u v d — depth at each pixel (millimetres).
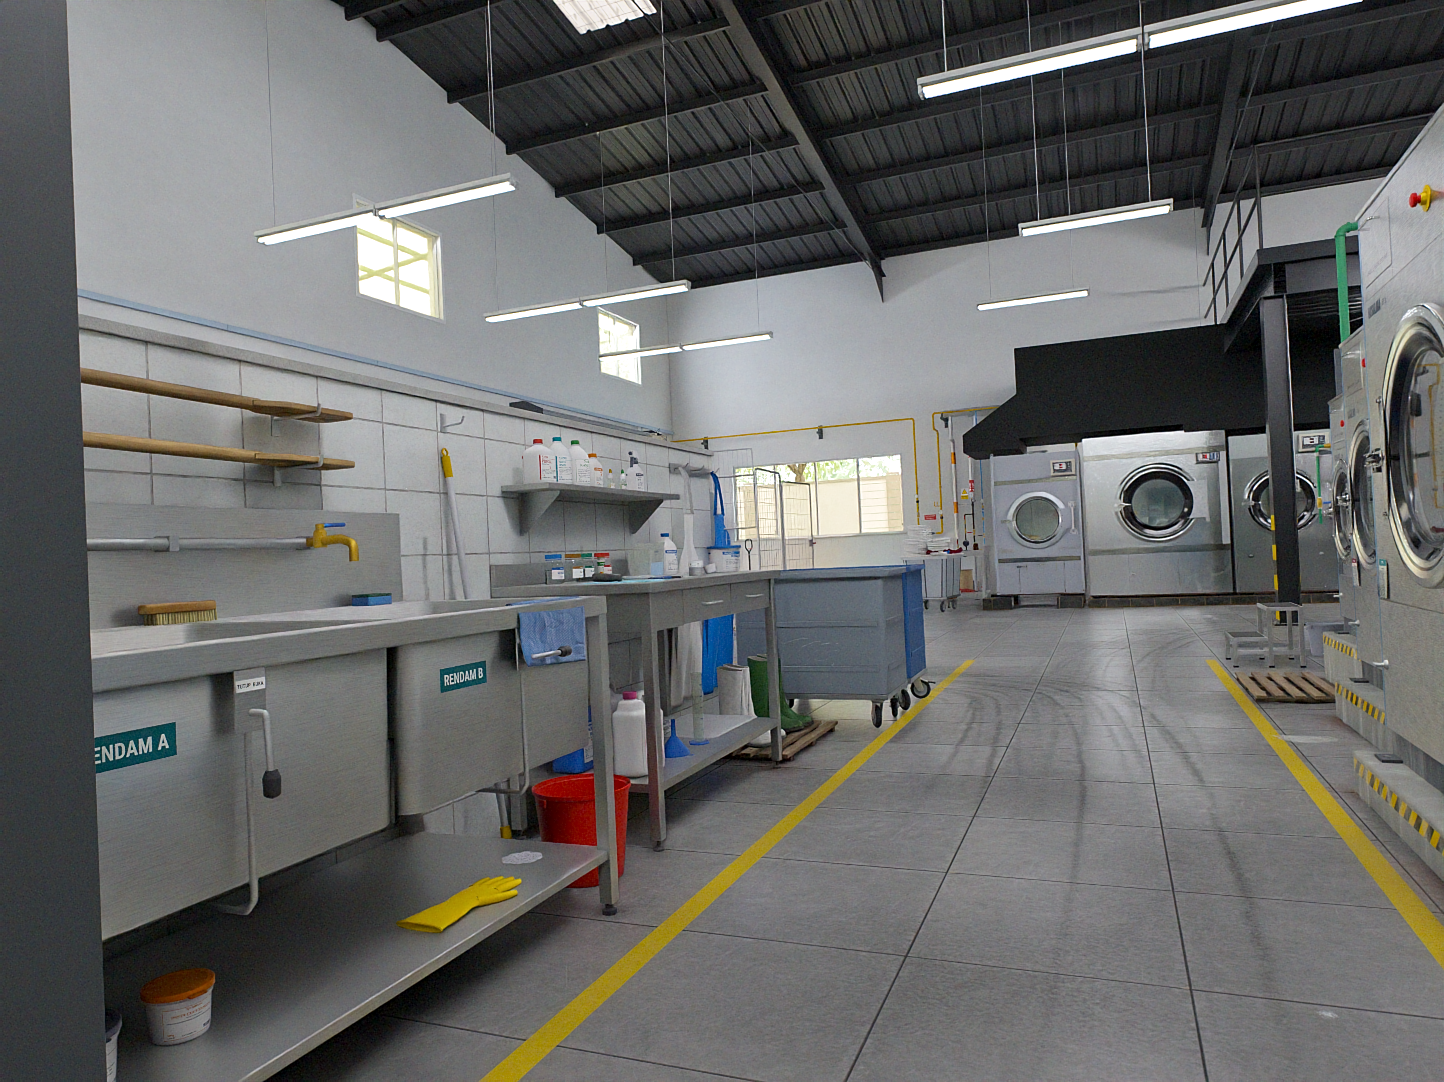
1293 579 9502
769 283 17548
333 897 2297
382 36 11149
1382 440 3010
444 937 2017
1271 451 9484
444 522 3092
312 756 1677
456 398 3162
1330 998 1935
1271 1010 1898
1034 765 4053
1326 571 12013
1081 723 4923
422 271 14345
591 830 2779
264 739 1508
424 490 3009
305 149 10093
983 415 15977
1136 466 12838
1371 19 10695
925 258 16467
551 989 2138
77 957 882
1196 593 12575
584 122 13049
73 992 877
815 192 14523
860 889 2676
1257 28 11063
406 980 1833
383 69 11272
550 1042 1901
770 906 2579
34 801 854
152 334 2158
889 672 5006
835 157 13806
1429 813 2642
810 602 5104
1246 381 12337
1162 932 2294
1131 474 12841
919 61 11707
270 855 1588
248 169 9398
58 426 889
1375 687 4432
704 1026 1939
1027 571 13351
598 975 2199
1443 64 11499
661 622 3195
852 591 5016
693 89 12258
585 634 2557
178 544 2134
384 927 2089
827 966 2191
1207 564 12521
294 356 9821
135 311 8224
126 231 8182
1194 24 5192
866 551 16888
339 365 10396
